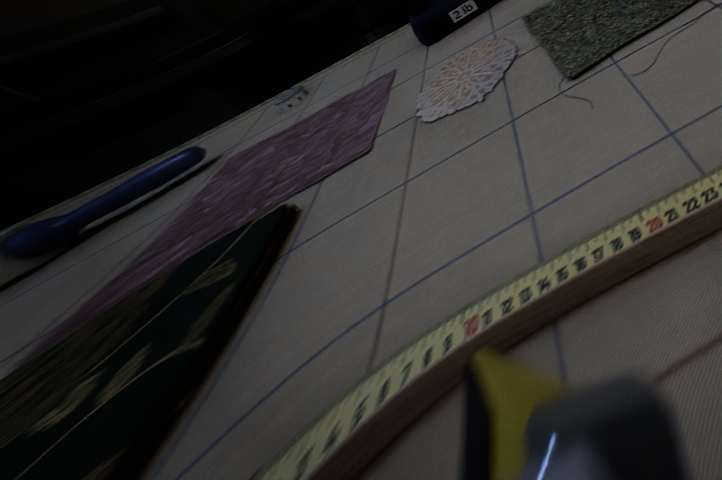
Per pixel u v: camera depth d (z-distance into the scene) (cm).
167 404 29.5
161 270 43.8
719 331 18.2
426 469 20.1
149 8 216.4
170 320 34.4
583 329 20.4
